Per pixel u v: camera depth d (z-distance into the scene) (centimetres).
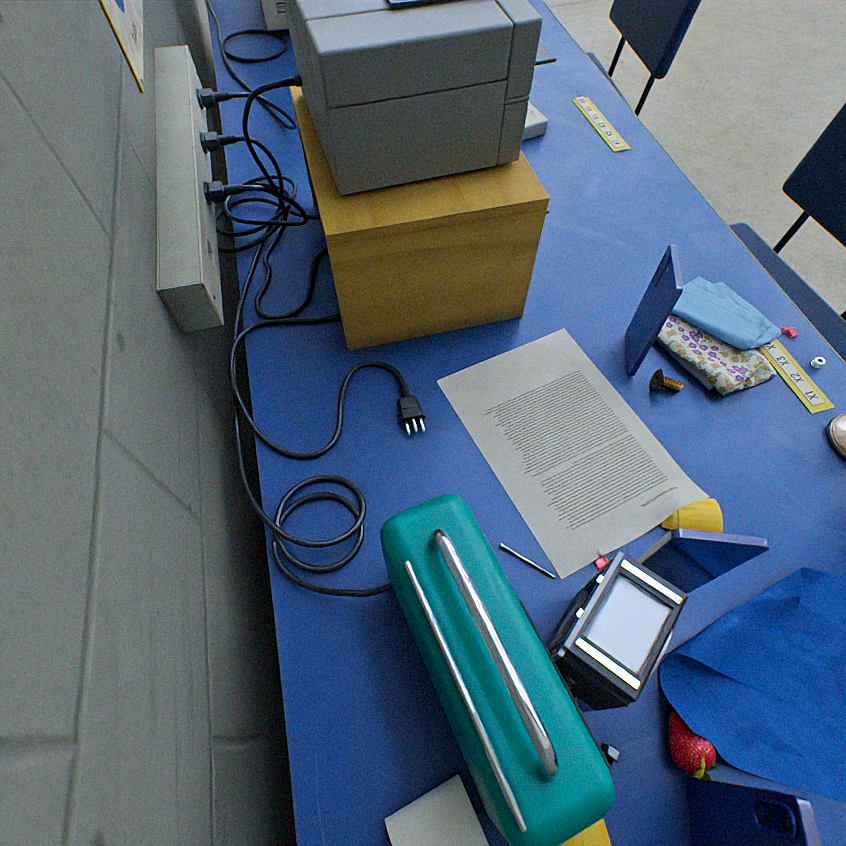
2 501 26.3
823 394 70.3
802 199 115.7
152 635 38.7
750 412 69.0
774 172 215.8
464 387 71.0
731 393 70.6
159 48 84.0
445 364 73.1
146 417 46.6
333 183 61.9
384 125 54.5
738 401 69.9
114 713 32.0
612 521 61.2
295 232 87.3
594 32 277.5
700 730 48.1
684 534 43.5
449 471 64.7
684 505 60.2
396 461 65.4
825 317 113.4
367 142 55.4
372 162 57.5
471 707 37.2
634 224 88.3
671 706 51.5
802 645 54.4
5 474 27.0
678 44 138.0
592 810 35.1
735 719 51.0
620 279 81.6
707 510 60.1
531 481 63.9
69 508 31.8
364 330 71.5
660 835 46.6
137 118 65.2
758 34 273.5
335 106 51.5
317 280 81.5
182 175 67.5
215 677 49.4
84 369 37.4
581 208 90.4
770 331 75.1
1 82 36.0
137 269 52.7
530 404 69.6
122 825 30.7
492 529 60.8
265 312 78.1
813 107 239.2
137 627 36.8
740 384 69.9
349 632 55.0
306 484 63.0
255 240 83.8
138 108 66.7
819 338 75.5
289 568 58.5
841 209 109.1
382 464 65.2
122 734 32.4
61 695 27.6
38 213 36.2
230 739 49.8
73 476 33.0
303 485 62.8
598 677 40.1
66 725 27.6
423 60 50.5
